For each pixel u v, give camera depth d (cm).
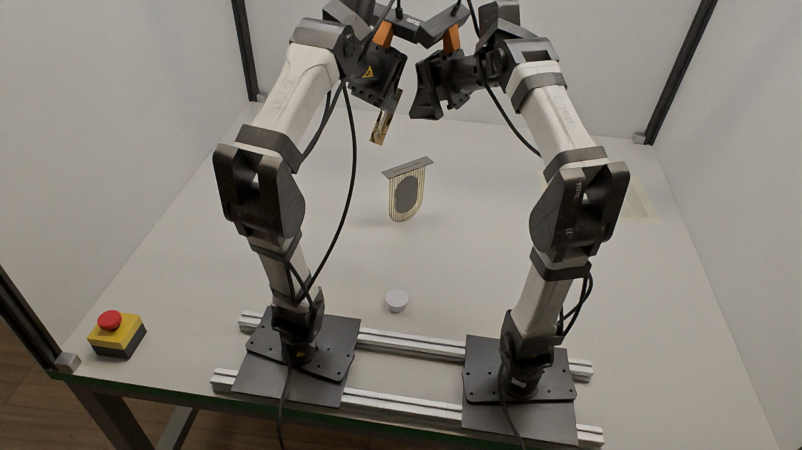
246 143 61.7
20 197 84.4
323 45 67.4
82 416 166.1
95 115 99.4
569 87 155.3
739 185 111.0
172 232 123.0
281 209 62.8
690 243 127.6
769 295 96.6
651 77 149.7
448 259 120.0
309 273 82.3
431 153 153.0
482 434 88.5
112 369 95.0
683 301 113.2
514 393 88.5
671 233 130.2
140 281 111.1
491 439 87.9
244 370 91.8
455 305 109.7
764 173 102.9
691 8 136.0
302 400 88.0
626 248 125.3
